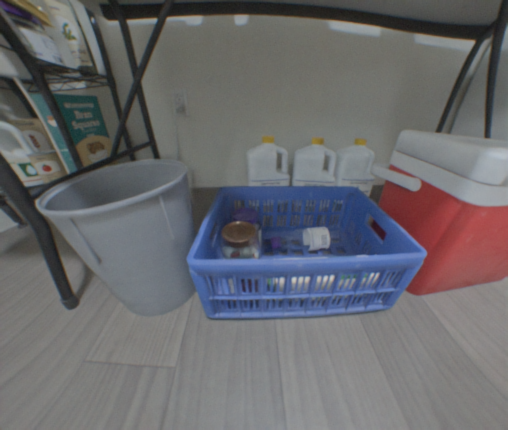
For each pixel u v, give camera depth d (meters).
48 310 0.337
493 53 0.372
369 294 0.332
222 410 0.230
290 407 0.235
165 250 0.293
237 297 0.307
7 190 0.226
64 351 0.274
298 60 0.673
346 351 0.303
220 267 0.265
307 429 0.211
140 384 0.248
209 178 0.921
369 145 0.880
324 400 0.241
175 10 0.471
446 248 0.311
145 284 0.296
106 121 0.728
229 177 0.926
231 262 0.265
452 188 0.282
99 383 0.242
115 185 0.373
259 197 0.525
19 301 0.349
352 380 0.262
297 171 0.698
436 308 0.361
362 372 0.271
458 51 0.658
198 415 0.222
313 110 0.782
